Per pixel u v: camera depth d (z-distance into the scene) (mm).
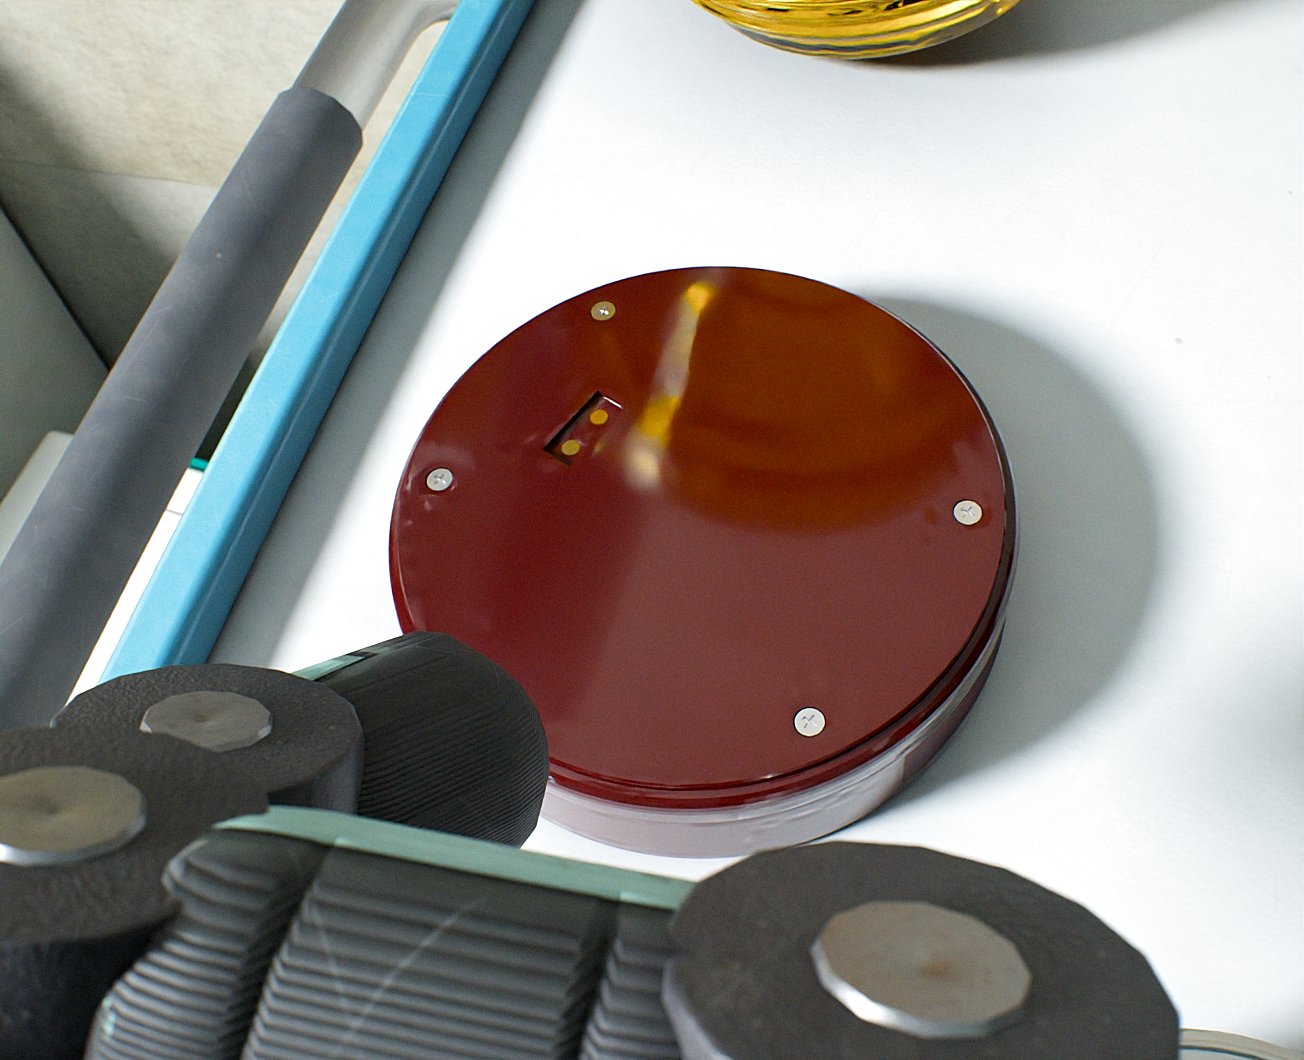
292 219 374
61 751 72
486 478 215
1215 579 217
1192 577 218
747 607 198
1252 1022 182
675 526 207
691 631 197
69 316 1013
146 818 67
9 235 933
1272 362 237
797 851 69
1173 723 205
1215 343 241
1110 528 224
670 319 228
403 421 252
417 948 59
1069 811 200
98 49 757
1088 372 241
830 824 199
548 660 197
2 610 307
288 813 69
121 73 769
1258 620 212
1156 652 212
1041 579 221
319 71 396
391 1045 56
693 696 192
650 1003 57
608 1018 57
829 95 284
